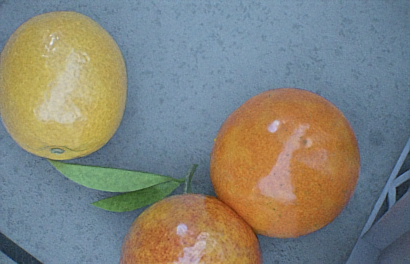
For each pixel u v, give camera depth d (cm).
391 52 57.3
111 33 57.7
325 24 57.7
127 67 57.3
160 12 58.0
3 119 52.4
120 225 55.2
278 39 57.6
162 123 56.5
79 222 55.3
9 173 55.9
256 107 49.9
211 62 57.3
